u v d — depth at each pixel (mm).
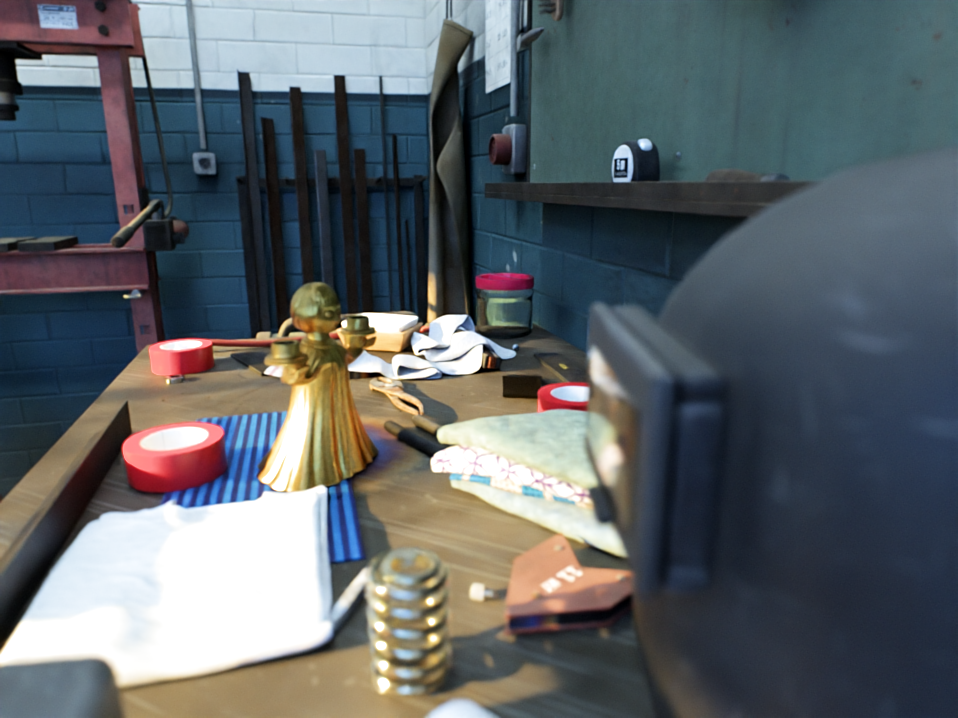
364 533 563
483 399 909
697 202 642
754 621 227
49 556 517
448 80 1841
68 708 244
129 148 1960
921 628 193
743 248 274
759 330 229
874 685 203
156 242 2002
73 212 2319
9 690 250
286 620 426
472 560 522
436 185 1905
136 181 1986
